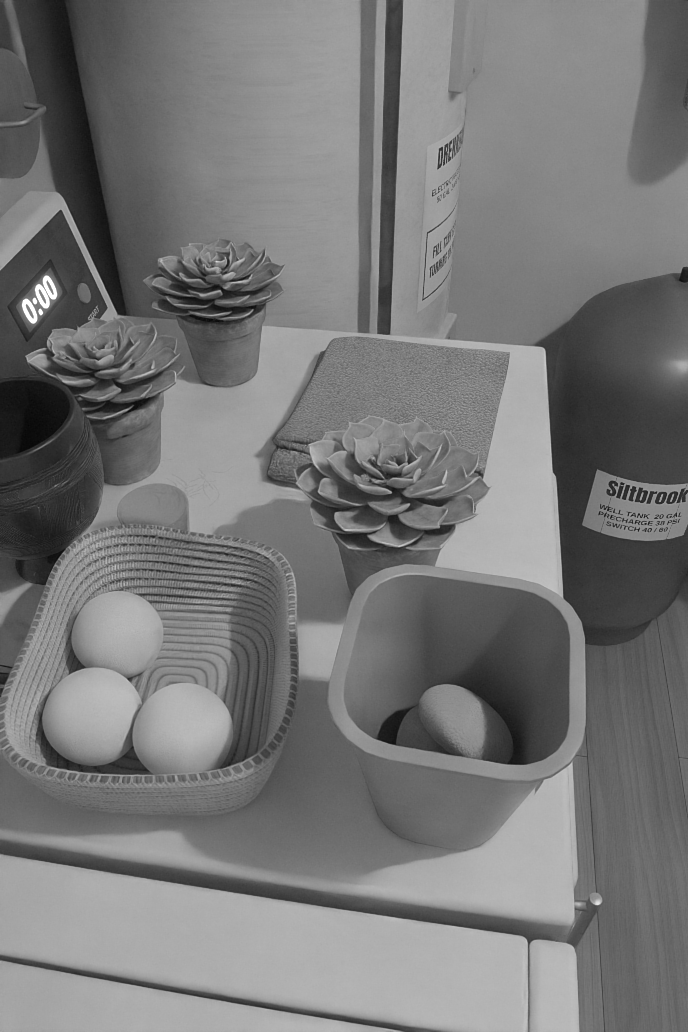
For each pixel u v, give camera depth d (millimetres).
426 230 1125
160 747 528
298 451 804
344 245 1056
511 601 517
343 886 524
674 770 1579
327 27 876
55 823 553
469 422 824
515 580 514
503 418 888
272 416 892
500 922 519
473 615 530
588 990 1294
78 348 742
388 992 476
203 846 542
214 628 670
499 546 746
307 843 543
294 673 547
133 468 794
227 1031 459
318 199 1004
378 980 481
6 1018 463
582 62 1335
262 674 634
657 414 1343
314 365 965
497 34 1326
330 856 537
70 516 642
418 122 1005
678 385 1316
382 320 1105
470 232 1564
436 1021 465
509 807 472
